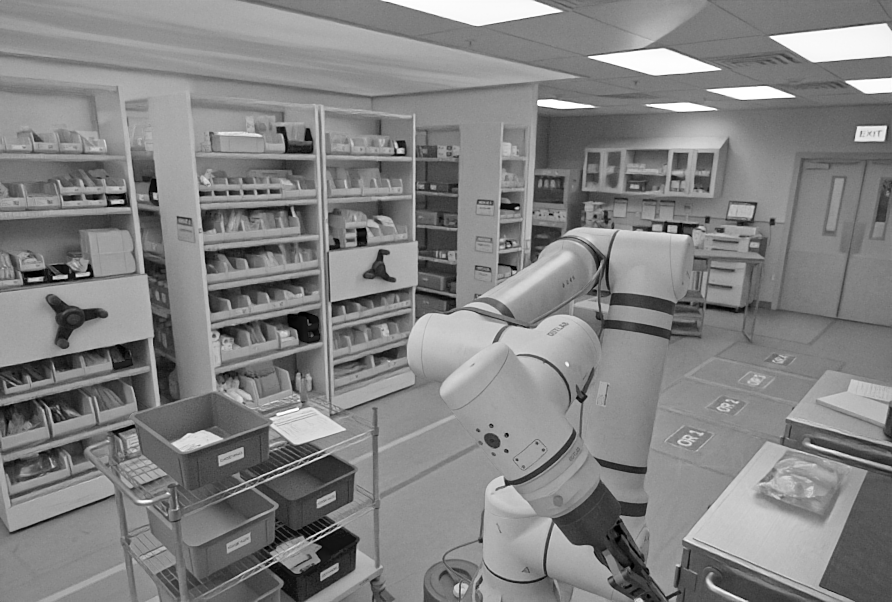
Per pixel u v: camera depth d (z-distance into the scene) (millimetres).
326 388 4566
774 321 7787
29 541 3113
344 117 4756
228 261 3884
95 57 4797
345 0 2932
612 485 1162
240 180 3771
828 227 9917
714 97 6829
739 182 8416
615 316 1213
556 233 10254
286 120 4301
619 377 1182
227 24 3518
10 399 3037
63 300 3098
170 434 2257
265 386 4265
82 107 3413
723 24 3290
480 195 5874
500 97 6074
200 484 1945
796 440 2386
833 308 7977
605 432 1182
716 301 8290
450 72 5273
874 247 7553
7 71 4657
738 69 4816
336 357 4633
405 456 4072
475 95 6280
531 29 3499
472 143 5823
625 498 1148
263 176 3945
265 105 4126
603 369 1215
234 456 2020
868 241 7584
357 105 7200
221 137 3612
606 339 1227
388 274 4748
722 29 3412
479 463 3995
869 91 6000
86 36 3950
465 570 2441
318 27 3556
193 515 2373
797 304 8259
